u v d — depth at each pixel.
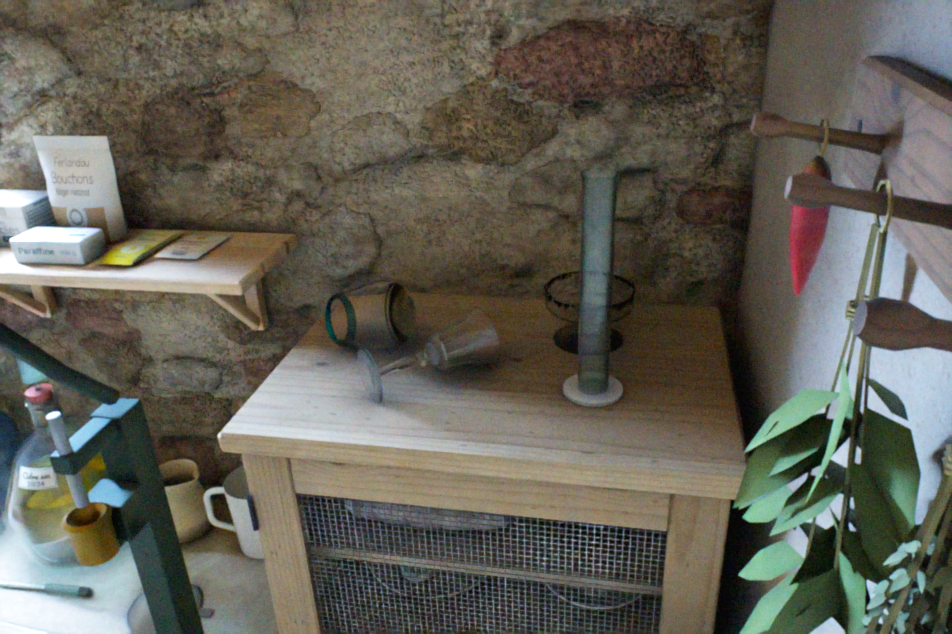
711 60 1.065
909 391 0.449
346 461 0.860
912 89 0.407
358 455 0.853
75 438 0.894
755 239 1.047
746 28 1.034
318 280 1.311
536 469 0.813
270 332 1.360
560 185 1.160
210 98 1.228
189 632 1.105
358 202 1.247
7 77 1.250
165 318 1.393
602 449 0.826
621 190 1.145
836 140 0.451
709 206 1.113
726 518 0.812
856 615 0.387
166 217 1.298
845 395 0.369
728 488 0.776
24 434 1.623
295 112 1.188
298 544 0.954
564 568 0.941
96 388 0.902
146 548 1.022
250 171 1.238
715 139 1.089
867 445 0.382
